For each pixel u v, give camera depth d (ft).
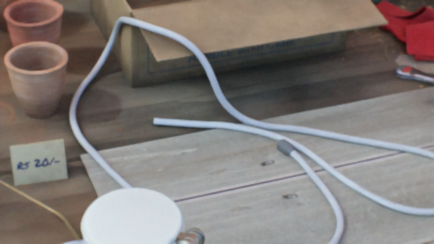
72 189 3.808
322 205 3.746
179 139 4.066
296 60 4.595
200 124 4.128
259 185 3.836
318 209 3.726
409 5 5.052
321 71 4.523
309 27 4.161
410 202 3.767
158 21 4.131
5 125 4.136
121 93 4.346
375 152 4.020
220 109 4.262
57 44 4.462
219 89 4.016
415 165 3.955
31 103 4.112
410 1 5.087
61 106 4.257
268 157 3.980
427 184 3.857
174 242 2.904
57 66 4.046
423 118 4.221
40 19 4.528
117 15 4.394
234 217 3.681
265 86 4.413
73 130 4.084
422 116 4.233
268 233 3.613
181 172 3.891
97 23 4.799
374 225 3.657
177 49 3.997
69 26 4.807
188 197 3.769
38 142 3.803
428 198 3.788
